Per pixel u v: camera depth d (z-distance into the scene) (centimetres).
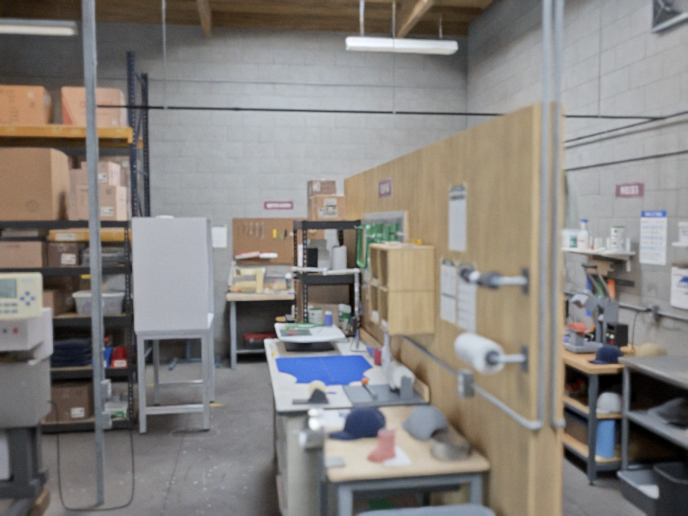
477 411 257.7
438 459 246.7
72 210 699.1
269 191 844.8
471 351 221.1
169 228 537.4
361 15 838.2
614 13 530.5
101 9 794.6
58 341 566.5
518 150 215.8
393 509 289.4
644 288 496.3
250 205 841.9
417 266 309.2
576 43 590.9
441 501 307.3
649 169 488.0
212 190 833.1
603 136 549.2
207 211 833.8
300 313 582.0
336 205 502.4
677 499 353.8
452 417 289.0
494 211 237.1
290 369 388.0
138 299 537.1
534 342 208.0
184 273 541.5
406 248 307.8
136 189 703.0
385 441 245.4
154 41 810.7
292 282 856.9
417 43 706.9
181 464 479.2
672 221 462.7
